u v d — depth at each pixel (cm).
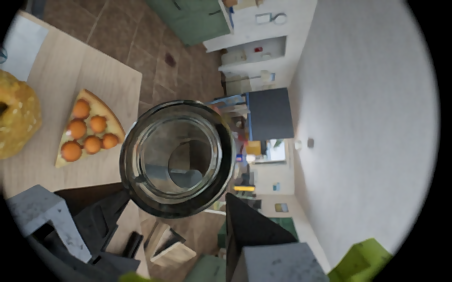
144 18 128.3
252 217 5.8
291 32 235.9
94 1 71.3
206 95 289.6
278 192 553.0
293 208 399.2
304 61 295.3
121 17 99.3
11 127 6.2
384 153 83.3
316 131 279.7
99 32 80.9
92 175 16.7
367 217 92.7
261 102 284.1
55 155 12.1
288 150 572.1
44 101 11.2
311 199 301.9
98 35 80.5
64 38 13.0
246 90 525.7
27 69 8.9
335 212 169.4
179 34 192.0
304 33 234.2
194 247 170.3
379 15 62.2
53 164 11.6
